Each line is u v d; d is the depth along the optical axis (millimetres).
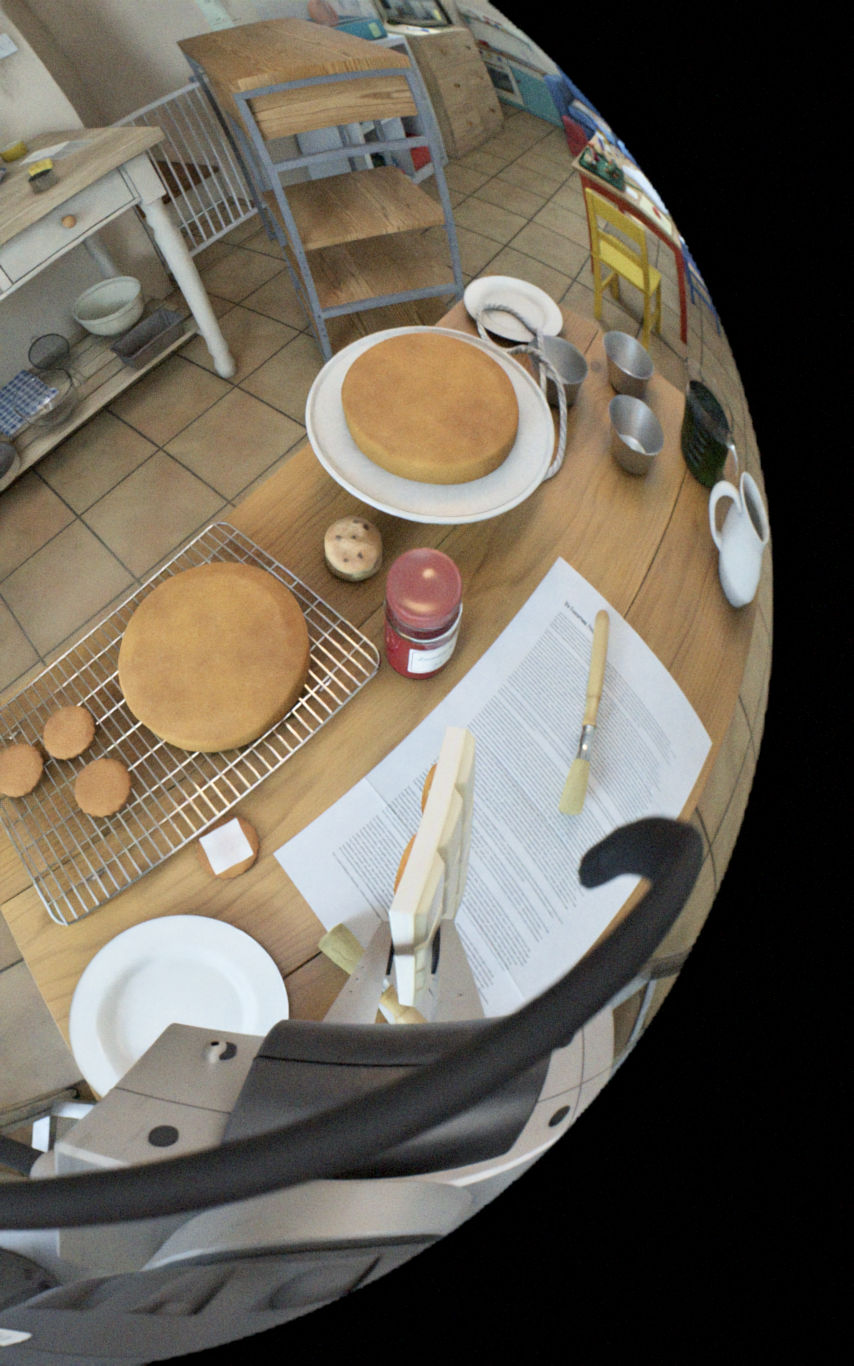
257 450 1625
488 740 392
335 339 1567
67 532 1877
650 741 271
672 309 737
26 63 1444
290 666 493
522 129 1482
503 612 430
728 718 183
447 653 418
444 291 1192
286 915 428
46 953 525
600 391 417
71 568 1794
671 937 333
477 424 399
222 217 2357
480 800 374
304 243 1252
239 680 512
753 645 371
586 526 394
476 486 408
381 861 404
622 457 364
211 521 1599
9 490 2133
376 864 405
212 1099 90
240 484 1603
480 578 458
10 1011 1201
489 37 1135
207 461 1708
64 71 2374
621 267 754
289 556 598
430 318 1389
